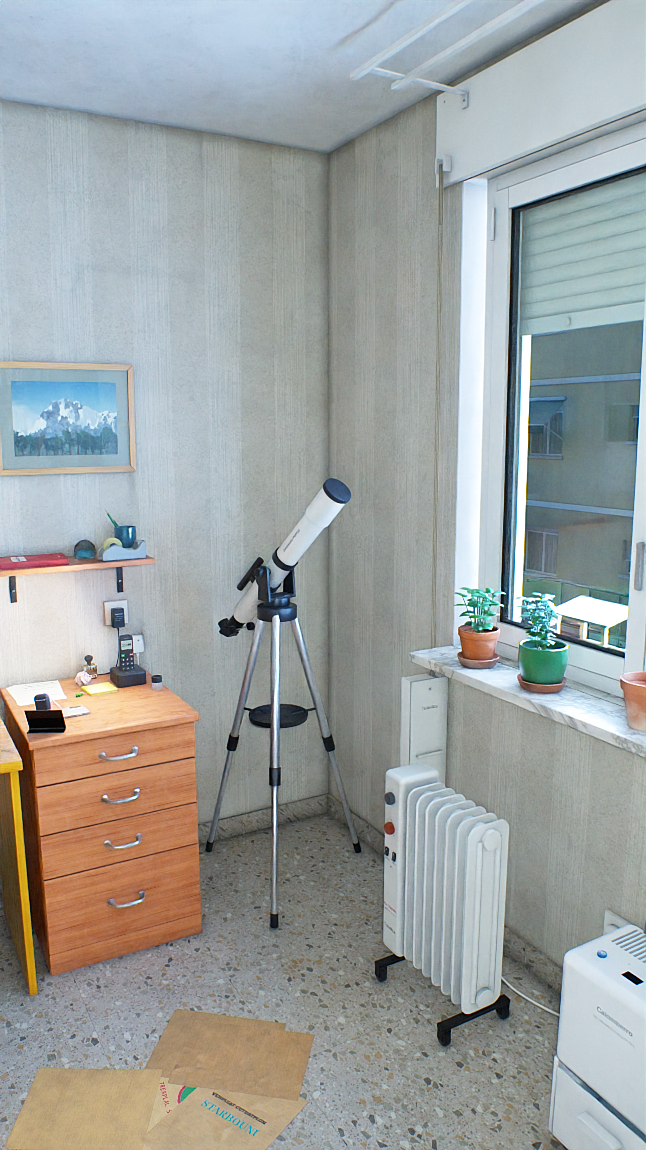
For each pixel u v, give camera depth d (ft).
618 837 6.795
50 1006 7.360
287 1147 5.860
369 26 6.683
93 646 9.387
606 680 6.995
